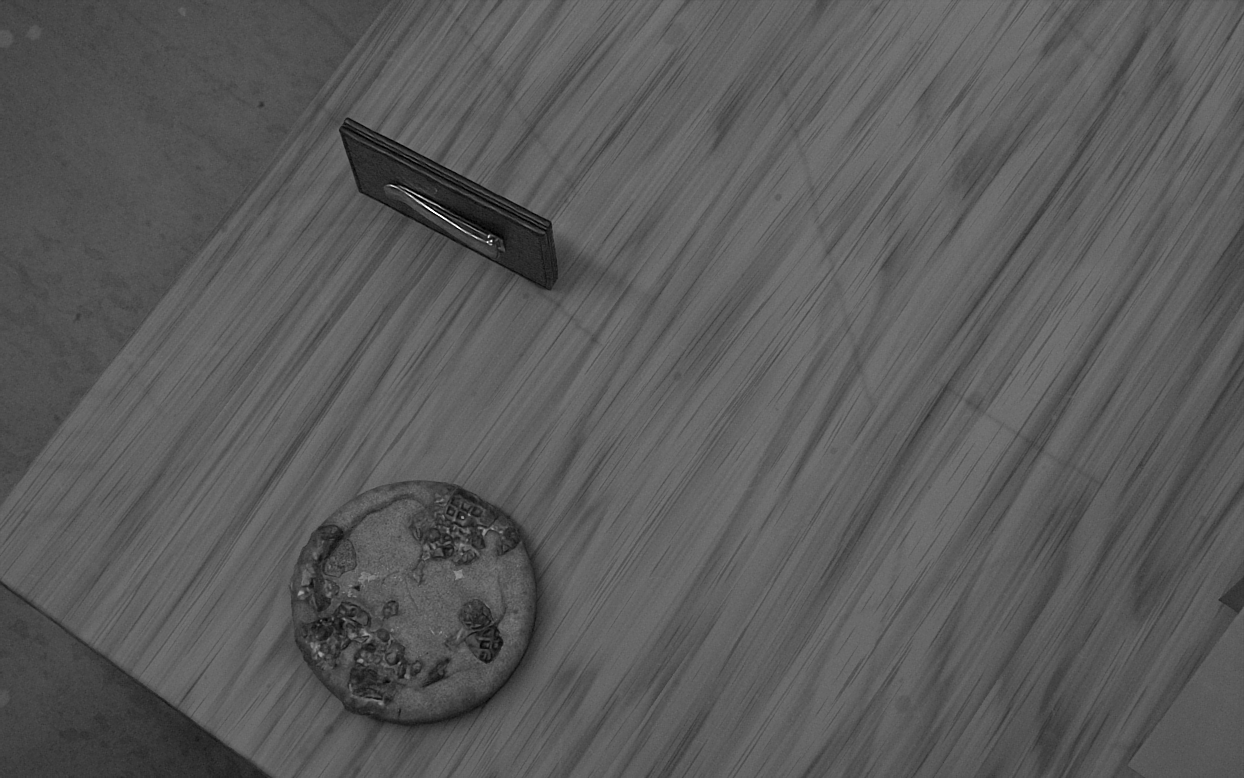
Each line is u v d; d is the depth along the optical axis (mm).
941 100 1046
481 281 1026
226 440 1009
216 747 1825
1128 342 1015
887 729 972
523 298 1024
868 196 1035
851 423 1007
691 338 1018
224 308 1025
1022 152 1039
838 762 969
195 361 1018
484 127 1046
